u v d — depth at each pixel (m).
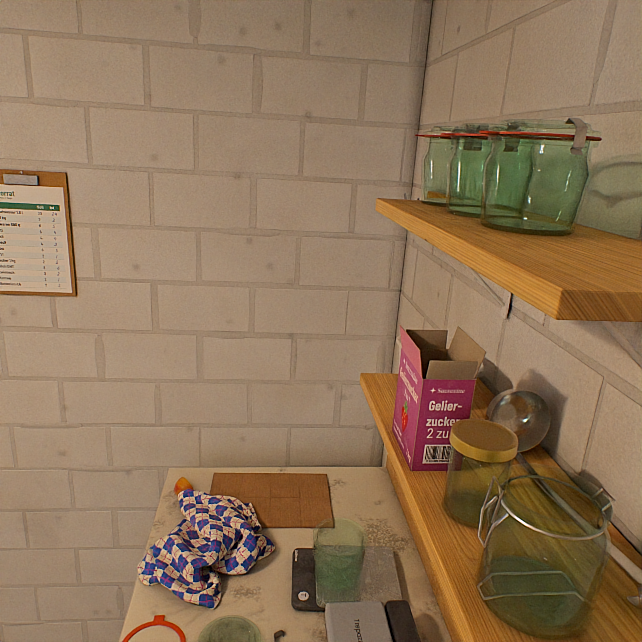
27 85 1.264
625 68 0.594
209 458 1.625
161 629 0.958
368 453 1.674
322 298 1.500
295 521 1.247
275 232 1.428
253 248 1.437
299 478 1.409
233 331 1.506
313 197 1.410
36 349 1.465
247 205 1.400
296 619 0.995
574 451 0.670
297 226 1.429
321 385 1.585
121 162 1.336
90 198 1.356
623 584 0.504
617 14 0.610
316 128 1.356
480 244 0.465
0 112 1.275
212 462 1.630
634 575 0.479
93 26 1.238
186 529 1.171
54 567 1.692
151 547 1.106
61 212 1.353
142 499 1.646
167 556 1.075
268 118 1.339
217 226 1.409
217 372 1.539
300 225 1.429
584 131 0.499
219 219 1.404
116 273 1.422
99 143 1.318
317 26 1.284
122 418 1.555
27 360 1.472
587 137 0.506
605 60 0.629
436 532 0.558
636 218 0.570
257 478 1.397
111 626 1.787
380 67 1.326
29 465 1.573
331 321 1.524
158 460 1.609
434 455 0.658
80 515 1.642
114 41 1.253
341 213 1.430
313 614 1.008
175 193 1.372
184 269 1.436
